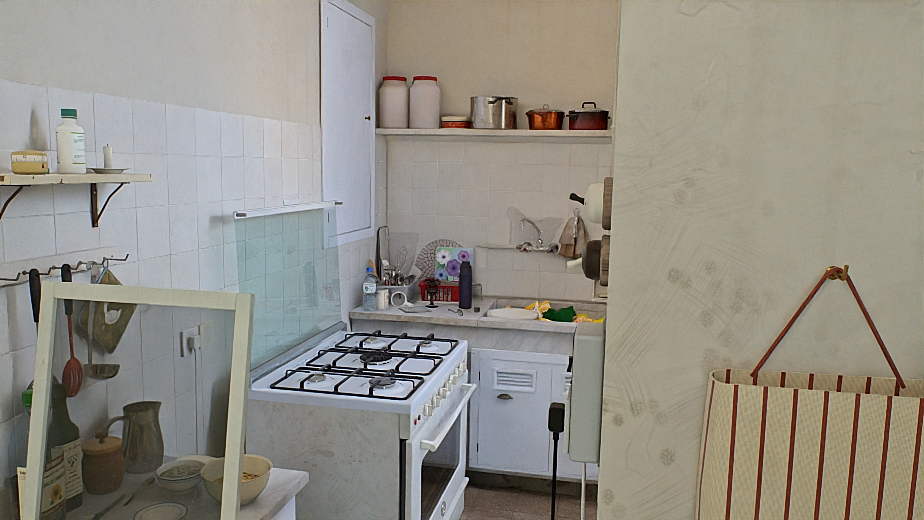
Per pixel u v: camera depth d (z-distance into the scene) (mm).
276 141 2839
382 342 3114
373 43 3853
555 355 3522
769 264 929
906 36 864
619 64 938
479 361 3609
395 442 2350
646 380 981
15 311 1632
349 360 2843
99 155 1873
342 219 3544
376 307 3759
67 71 1760
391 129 3927
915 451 841
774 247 925
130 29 1978
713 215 936
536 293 4122
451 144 4121
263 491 1812
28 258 1655
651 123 939
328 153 3334
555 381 3538
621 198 959
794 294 927
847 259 908
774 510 885
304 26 3054
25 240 1650
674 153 937
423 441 2443
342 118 3482
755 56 902
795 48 892
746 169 921
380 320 3721
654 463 993
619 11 1020
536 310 3796
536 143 4017
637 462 998
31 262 1647
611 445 1003
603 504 1016
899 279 898
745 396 878
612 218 964
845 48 880
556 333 3531
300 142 3053
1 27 1568
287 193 2955
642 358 979
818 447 864
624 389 989
